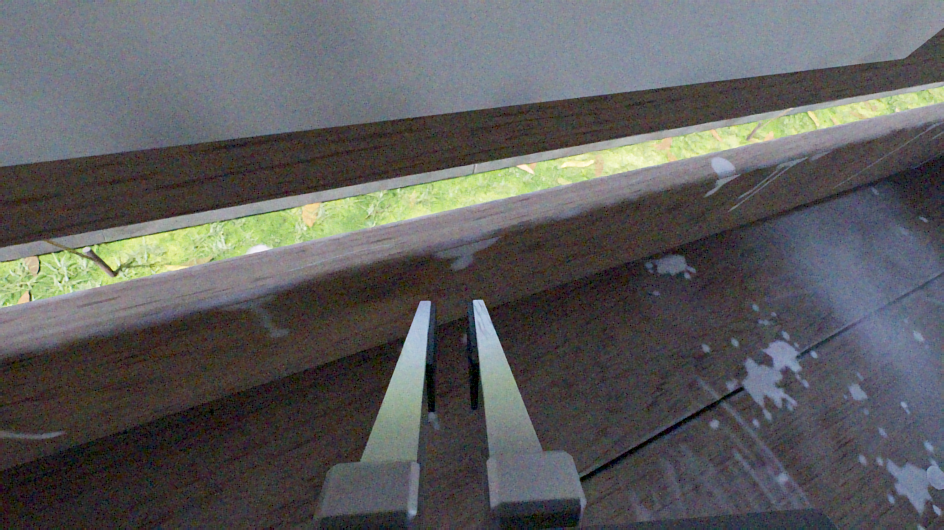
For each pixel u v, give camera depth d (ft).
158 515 0.514
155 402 0.492
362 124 0.230
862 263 1.074
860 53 0.402
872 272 1.066
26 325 0.307
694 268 0.929
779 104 0.440
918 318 1.018
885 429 0.831
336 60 0.187
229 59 0.167
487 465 0.240
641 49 0.265
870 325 0.967
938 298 1.074
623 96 0.308
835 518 0.714
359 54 0.189
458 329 0.727
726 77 0.340
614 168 5.169
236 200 0.244
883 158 0.984
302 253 0.386
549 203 0.489
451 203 4.304
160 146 0.190
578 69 0.258
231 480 0.548
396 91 0.216
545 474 0.231
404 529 0.210
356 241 0.406
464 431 0.645
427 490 0.594
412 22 0.185
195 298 0.344
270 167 0.231
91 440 0.522
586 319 0.798
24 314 0.311
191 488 0.534
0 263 3.059
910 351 0.955
